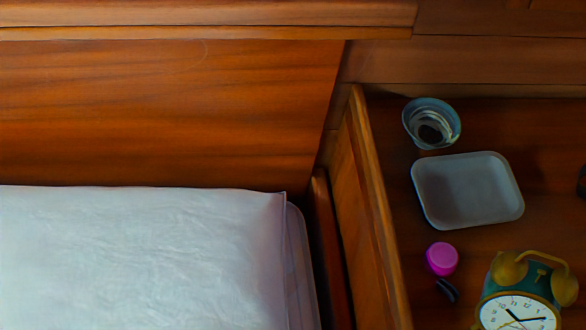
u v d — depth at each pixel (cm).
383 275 123.7
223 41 129.8
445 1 126.9
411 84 138.3
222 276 129.0
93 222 134.0
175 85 135.7
